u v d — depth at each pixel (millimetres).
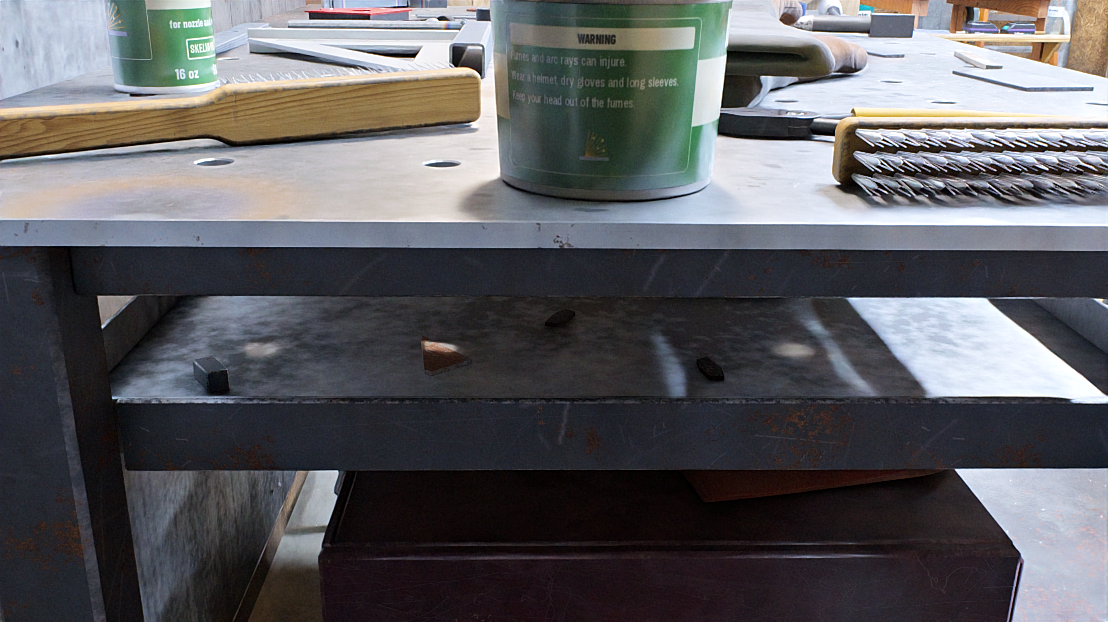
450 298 769
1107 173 434
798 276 481
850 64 769
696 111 403
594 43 380
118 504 527
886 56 915
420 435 533
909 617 605
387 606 592
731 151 504
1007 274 484
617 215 385
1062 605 1668
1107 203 413
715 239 378
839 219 384
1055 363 665
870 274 482
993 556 593
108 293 475
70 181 425
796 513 629
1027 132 407
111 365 637
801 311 752
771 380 634
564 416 532
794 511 631
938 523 620
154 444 530
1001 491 2012
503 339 692
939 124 425
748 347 684
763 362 660
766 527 614
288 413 527
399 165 463
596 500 640
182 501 1289
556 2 379
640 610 598
